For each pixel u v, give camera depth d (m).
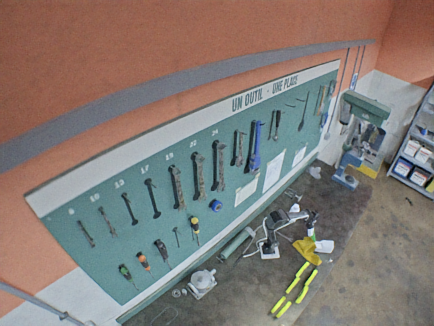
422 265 2.198
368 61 2.665
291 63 1.174
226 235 1.629
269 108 1.183
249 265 1.525
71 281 0.758
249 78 0.980
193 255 1.429
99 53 0.496
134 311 1.196
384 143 3.704
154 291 1.299
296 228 1.758
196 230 1.137
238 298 1.340
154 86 0.631
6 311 0.590
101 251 0.790
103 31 0.471
